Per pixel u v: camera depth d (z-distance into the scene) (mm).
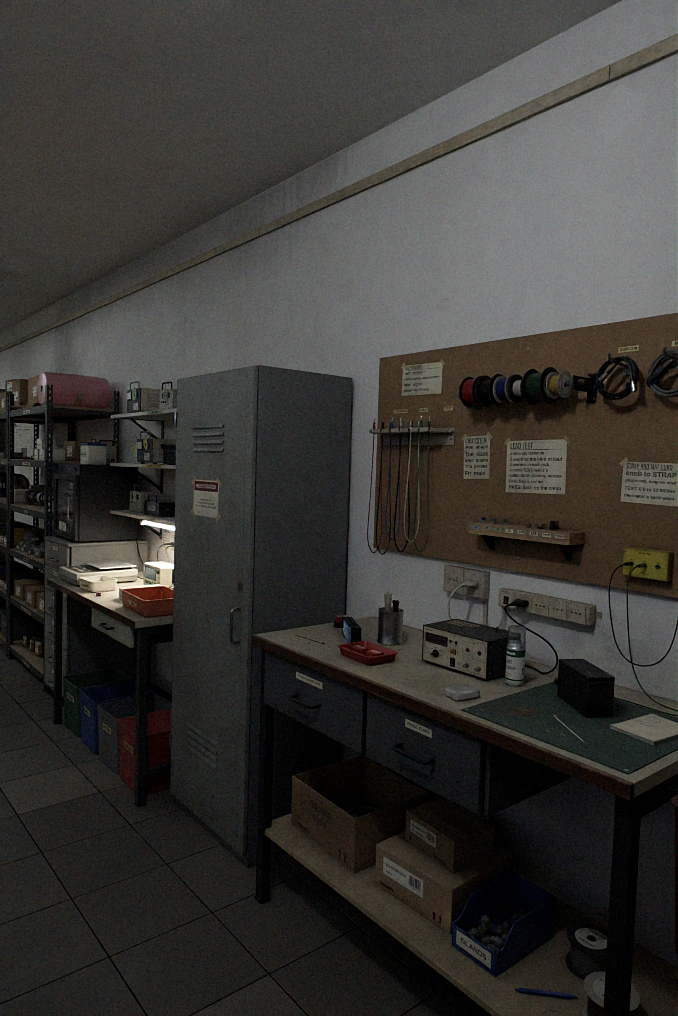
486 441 2143
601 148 1852
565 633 1957
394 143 2472
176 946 2071
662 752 1386
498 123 2095
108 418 4661
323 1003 1869
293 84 2248
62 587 3530
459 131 2236
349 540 2697
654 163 1741
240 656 2459
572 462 1912
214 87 2280
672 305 1710
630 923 1300
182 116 2478
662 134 1724
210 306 3540
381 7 1858
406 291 2434
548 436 1971
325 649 2096
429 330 2351
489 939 1734
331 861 2100
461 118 2229
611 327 1817
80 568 3683
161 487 4013
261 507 2418
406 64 2117
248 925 2175
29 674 4618
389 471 2360
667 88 1713
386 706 1770
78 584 3524
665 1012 1549
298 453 2503
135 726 3062
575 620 1893
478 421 2168
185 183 3074
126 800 2950
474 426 2180
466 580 2199
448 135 2273
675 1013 1547
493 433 2123
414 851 1953
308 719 2035
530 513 2022
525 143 2040
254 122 2506
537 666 1983
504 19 1892
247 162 2840
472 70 2138
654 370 1671
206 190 3146
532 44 1999
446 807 2032
